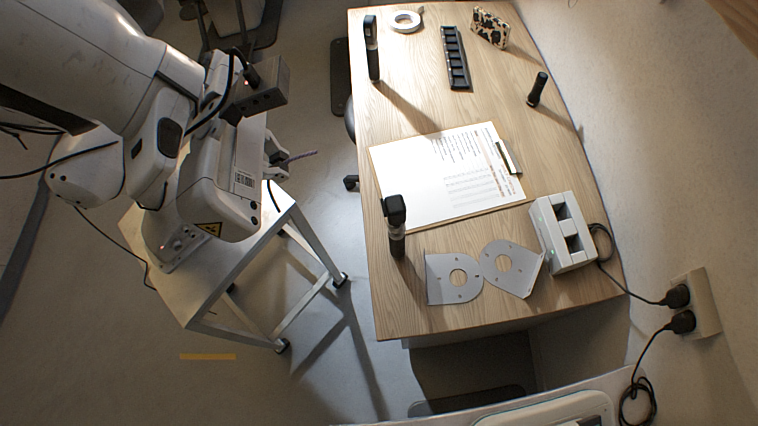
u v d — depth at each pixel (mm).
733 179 391
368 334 1386
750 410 388
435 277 712
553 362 1163
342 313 1415
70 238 1520
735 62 361
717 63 384
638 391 579
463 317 685
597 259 710
